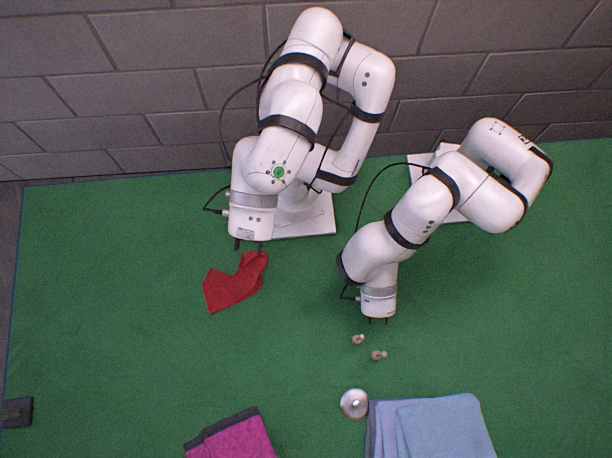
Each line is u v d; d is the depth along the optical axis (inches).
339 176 32.58
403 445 36.91
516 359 40.27
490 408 38.98
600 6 46.93
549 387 39.56
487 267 42.85
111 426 38.17
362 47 28.87
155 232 43.53
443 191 27.77
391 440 37.08
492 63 54.92
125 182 45.10
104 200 44.48
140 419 38.37
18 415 37.63
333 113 63.22
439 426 37.51
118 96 55.85
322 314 41.30
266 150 24.15
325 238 43.55
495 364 40.12
